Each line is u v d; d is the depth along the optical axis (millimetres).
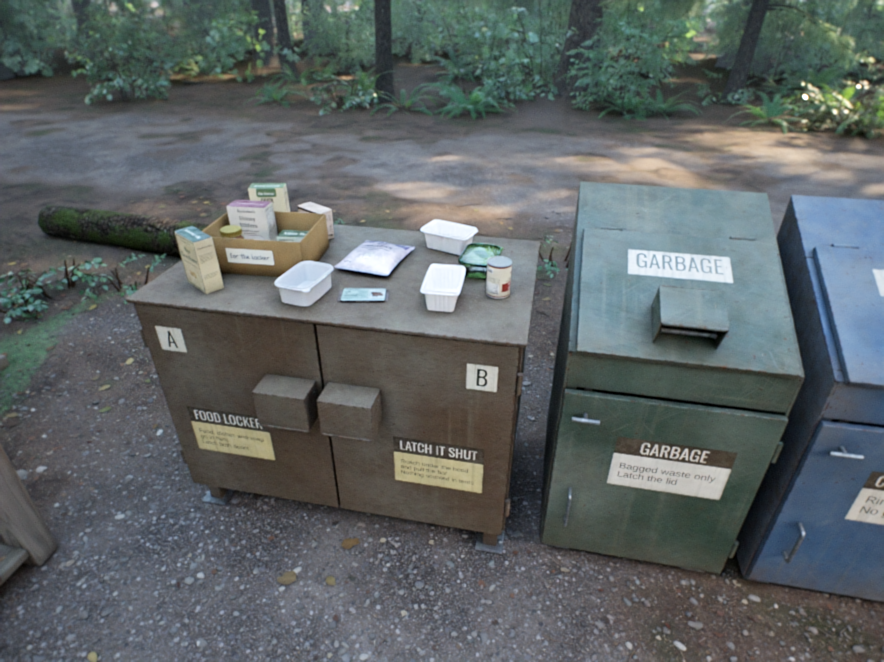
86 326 3383
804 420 1595
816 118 8948
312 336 1645
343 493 1994
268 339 1685
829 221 1769
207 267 1706
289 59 12091
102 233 4354
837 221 1766
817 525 1688
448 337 1542
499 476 1793
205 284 1722
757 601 1886
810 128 8289
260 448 1955
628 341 1543
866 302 1557
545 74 12025
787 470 1662
